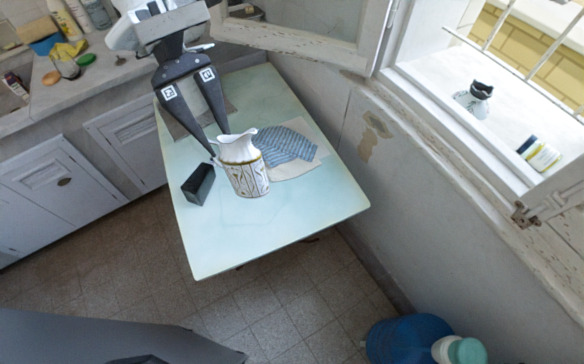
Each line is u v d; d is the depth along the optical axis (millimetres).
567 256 431
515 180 502
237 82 1117
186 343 879
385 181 934
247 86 1101
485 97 605
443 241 783
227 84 1110
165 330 944
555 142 610
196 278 689
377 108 707
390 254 1141
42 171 999
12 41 1028
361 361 1185
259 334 1256
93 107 969
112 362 433
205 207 803
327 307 1332
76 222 1340
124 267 1411
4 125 781
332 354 1206
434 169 692
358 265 1452
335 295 1366
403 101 664
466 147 553
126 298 1319
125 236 1513
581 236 394
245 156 392
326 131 1136
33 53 1043
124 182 1381
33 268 1373
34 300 1274
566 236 420
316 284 1398
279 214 795
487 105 637
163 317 1279
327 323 1288
